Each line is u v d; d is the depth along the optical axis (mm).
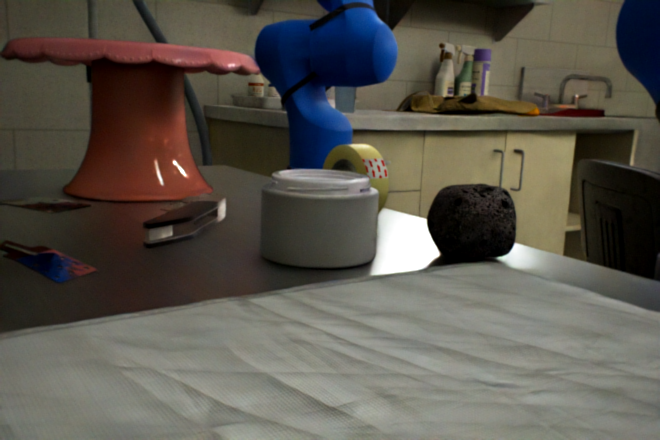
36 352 216
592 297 303
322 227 336
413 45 2603
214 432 168
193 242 391
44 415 174
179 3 2070
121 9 1979
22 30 1848
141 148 529
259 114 1834
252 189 612
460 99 2131
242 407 182
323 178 387
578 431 178
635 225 1557
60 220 439
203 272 327
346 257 343
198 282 310
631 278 353
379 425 176
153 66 527
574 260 387
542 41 3000
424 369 213
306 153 1105
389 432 172
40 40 470
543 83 3018
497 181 2165
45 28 1878
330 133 1097
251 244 391
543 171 2281
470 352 227
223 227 437
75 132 1964
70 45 461
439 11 2646
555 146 2292
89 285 300
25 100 1879
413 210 1986
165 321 247
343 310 265
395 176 1925
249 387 193
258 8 2156
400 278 318
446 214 360
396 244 407
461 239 356
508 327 255
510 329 253
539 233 2324
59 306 271
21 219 437
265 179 687
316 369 207
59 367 204
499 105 2182
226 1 2152
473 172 2098
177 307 264
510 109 2140
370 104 2535
